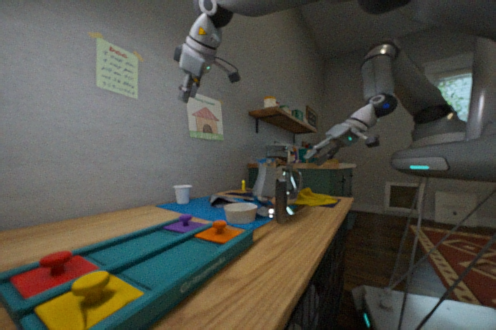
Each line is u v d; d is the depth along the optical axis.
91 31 0.516
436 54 2.007
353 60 2.453
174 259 0.250
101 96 0.543
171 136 0.735
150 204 0.680
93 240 0.354
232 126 1.044
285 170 0.498
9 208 0.415
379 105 0.414
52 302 0.165
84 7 0.502
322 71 2.616
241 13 0.310
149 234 0.340
